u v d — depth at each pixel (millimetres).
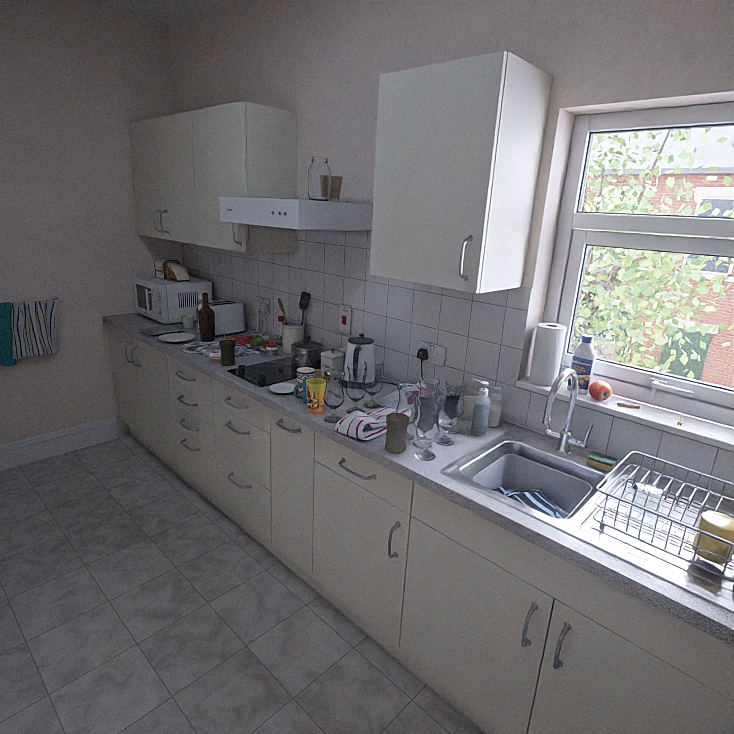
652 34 1402
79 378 3295
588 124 1676
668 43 1380
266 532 2328
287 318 2853
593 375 1821
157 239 3446
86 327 3249
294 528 2146
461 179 1552
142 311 3337
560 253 1821
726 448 1443
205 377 2469
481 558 1450
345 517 1875
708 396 1588
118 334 3220
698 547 1139
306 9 2311
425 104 1592
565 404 1778
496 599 1439
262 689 1776
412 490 1602
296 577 2320
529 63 1488
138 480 3045
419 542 1620
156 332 2909
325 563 2028
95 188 3091
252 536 2571
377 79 2101
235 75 2782
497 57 1400
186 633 1988
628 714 1217
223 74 2859
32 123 2783
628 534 1249
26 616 2027
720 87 1319
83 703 1693
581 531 1283
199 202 2693
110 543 2479
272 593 2217
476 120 1480
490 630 1477
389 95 1684
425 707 1743
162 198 2988
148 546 2473
